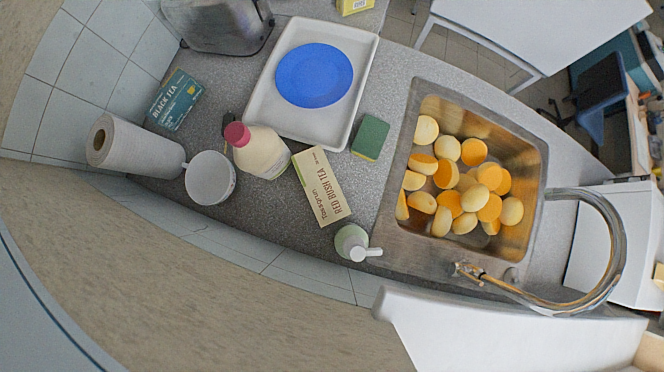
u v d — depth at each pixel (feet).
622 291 0.795
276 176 1.522
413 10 4.781
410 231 1.713
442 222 1.745
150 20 1.217
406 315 0.823
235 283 0.761
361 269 1.543
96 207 0.747
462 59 4.844
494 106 1.643
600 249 1.148
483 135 1.889
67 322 0.202
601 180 1.598
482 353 0.801
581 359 0.767
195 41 1.465
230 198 1.579
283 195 1.582
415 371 0.507
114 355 0.229
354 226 1.305
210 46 1.520
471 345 0.806
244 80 1.651
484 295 1.520
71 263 0.352
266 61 1.665
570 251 1.538
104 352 0.211
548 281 1.519
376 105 1.633
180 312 0.459
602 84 2.415
